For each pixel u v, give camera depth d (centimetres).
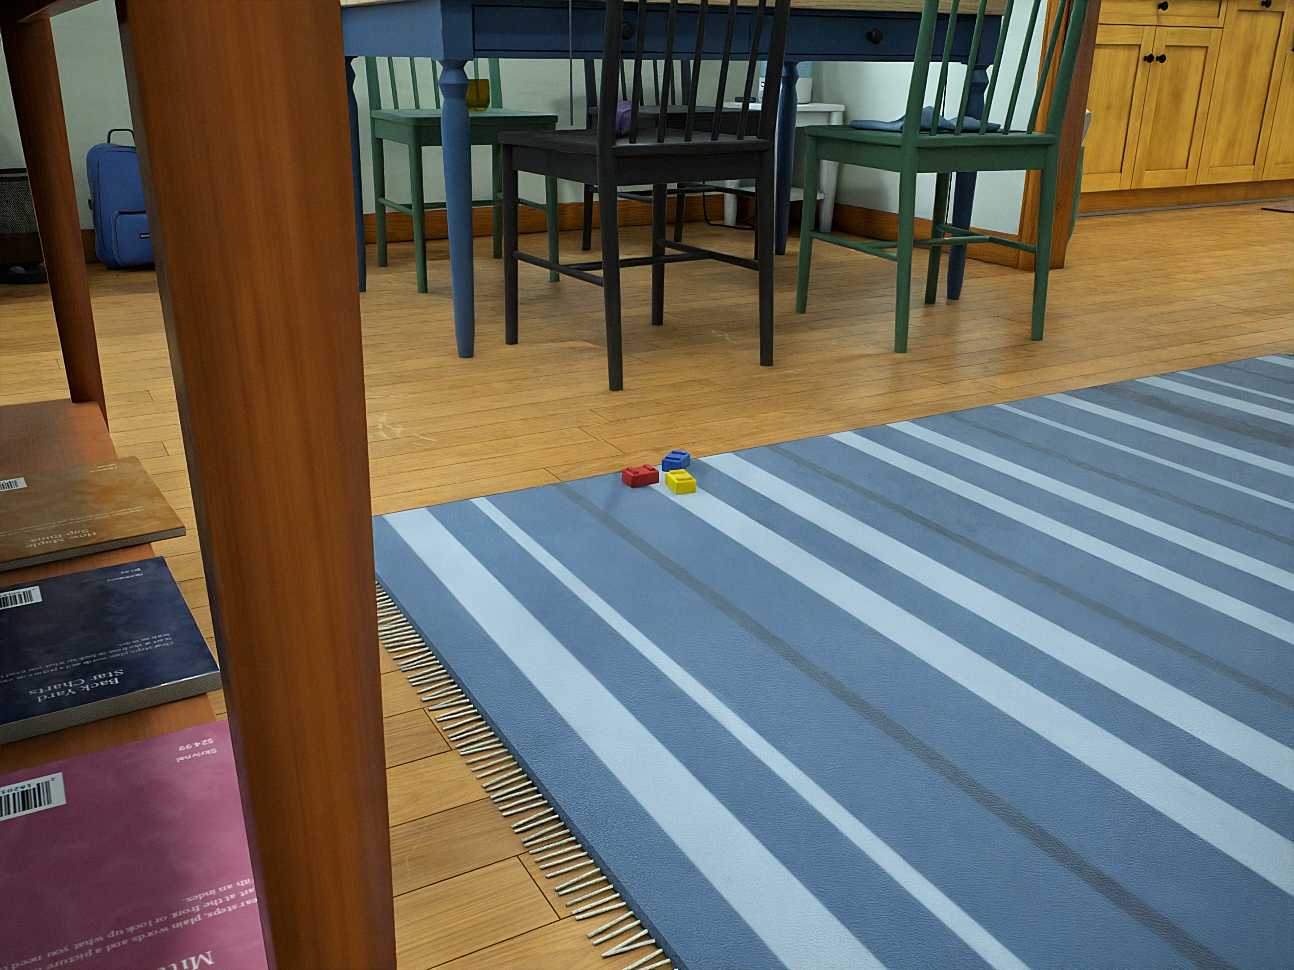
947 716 111.0
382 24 253.0
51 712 75.6
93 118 334.9
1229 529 156.1
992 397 218.0
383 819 40.9
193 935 57.0
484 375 229.2
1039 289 259.0
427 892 87.8
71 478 117.9
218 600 37.1
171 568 142.3
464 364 237.1
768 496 166.1
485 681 116.3
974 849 92.4
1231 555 147.9
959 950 81.9
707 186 376.0
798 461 180.6
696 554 146.5
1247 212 490.0
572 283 322.3
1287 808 97.9
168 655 82.8
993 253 360.2
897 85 387.0
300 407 34.4
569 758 103.7
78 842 63.6
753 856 91.3
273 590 35.9
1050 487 170.7
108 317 275.4
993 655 122.4
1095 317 286.8
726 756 104.3
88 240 343.3
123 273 329.8
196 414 33.2
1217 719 111.0
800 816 96.1
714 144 217.9
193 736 73.6
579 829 94.2
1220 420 203.5
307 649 37.2
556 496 165.2
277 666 36.8
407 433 193.8
